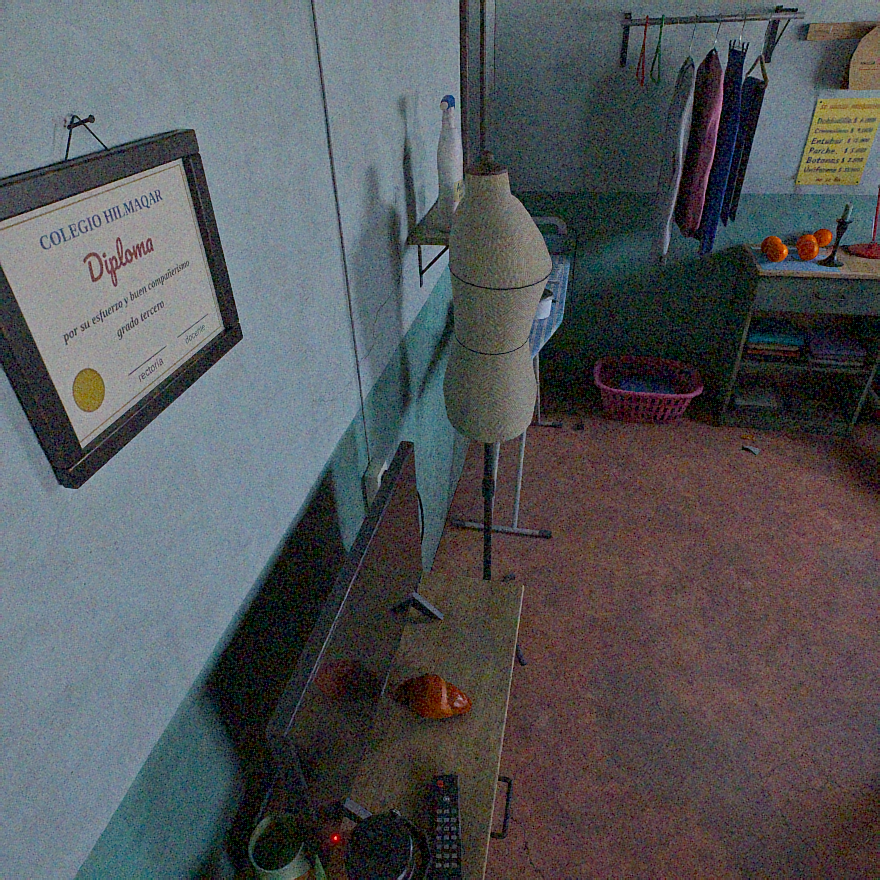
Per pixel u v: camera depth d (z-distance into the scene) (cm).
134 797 70.2
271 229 89.5
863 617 206.8
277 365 95.6
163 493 70.5
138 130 61.6
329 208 108.9
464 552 239.1
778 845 151.9
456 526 251.0
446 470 245.2
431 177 179.1
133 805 70.2
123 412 61.5
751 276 269.8
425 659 128.0
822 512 250.0
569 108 271.5
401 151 148.3
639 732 177.0
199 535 78.4
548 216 298.7
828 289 255.2
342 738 94.1
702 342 316.8
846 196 267.0
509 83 271.1
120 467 63.3
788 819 156.7
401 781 107.7
